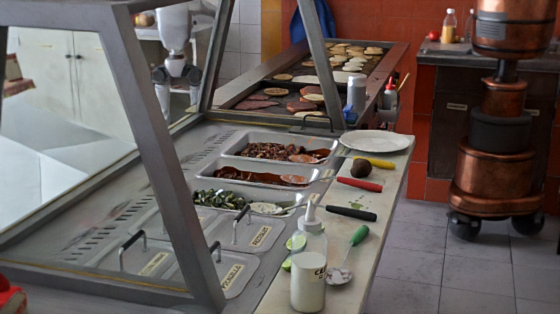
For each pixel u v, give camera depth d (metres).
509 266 3.144
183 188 1.054
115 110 4.550
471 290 2.928
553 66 3.414
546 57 3.563
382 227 1.426
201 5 4.009
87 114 4.627
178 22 3.980
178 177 1.045
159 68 4.140
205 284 1.069
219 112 2.210
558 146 3.582
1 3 1.006
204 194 1.601
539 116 3.566
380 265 3.138
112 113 4.565
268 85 2.806
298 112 2.334
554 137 3.572
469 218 3.319
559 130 3.553
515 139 3.222
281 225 1.420
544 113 3.554
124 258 1.279
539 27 3.006
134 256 1.287
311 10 2.007
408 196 3.924
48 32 4.503
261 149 2.029
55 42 4.510
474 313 2.749
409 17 4.184
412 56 4.256
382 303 2.815
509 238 3.439
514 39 3.014
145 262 1.264
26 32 4.554
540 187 3.686
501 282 2.998
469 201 3.282
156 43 4.683
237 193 1.657
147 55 4.570
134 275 1.155
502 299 2.858
